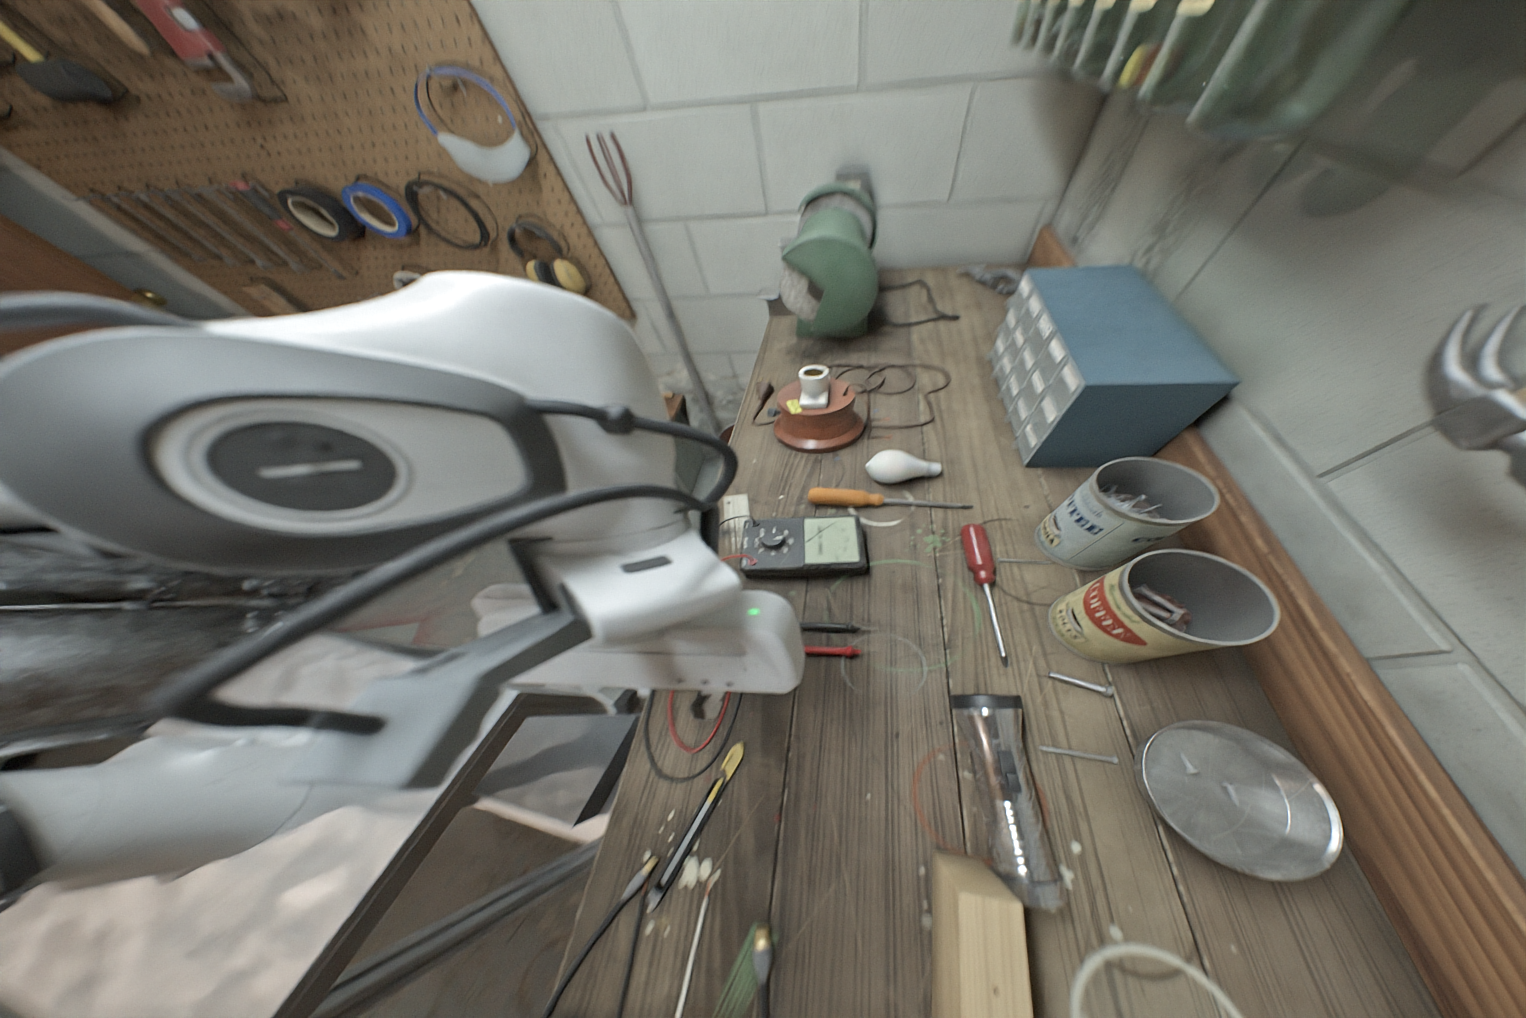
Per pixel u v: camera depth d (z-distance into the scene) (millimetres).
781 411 594
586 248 1019
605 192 921
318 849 421
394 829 427
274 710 96
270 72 755
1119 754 367
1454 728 282
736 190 902
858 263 630
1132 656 372
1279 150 420
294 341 111
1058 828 338
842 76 730
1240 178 462
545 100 783
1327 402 367
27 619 1017
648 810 366
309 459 106
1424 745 290
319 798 450
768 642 221
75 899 410
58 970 378
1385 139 334
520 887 659
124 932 391
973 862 318
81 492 91
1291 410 397
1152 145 608
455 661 140
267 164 892
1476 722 273
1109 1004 280
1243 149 460
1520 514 258
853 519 510
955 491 568
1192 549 476
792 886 328
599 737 956
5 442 86
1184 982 283
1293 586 368
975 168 841
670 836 353
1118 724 381
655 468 192
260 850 424
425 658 773
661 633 232
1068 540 449
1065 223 862
